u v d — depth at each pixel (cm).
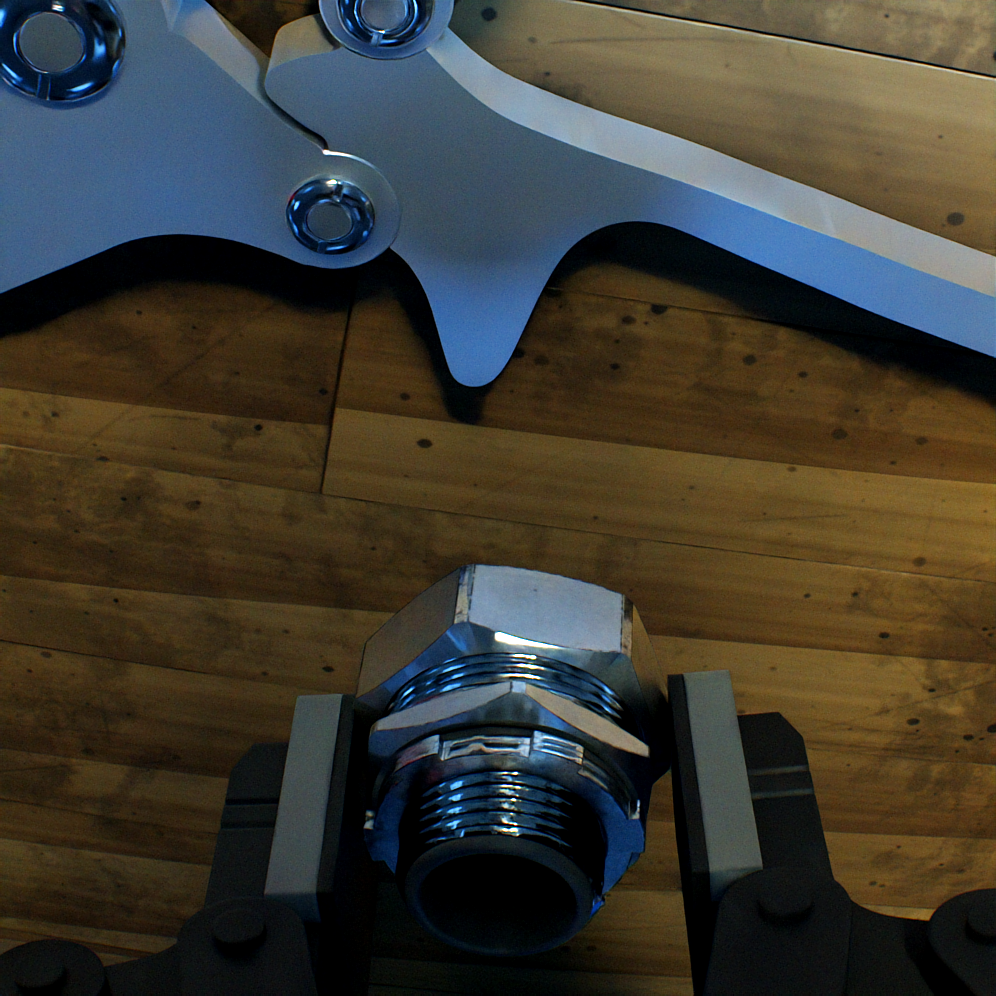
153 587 29.7
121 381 27.2
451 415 27.6
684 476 28.4
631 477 28.4
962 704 31.7
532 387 27.3
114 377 27.1
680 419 27.7
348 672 30.9
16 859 34.1
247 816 19.1
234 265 26.0
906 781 32.9
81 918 35.2
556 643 19.4
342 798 18.7
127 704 31.3
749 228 24.3
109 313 26.4
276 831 18.2
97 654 30.6
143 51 22.5
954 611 30.3
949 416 27.8
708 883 17.3
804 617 30.3
